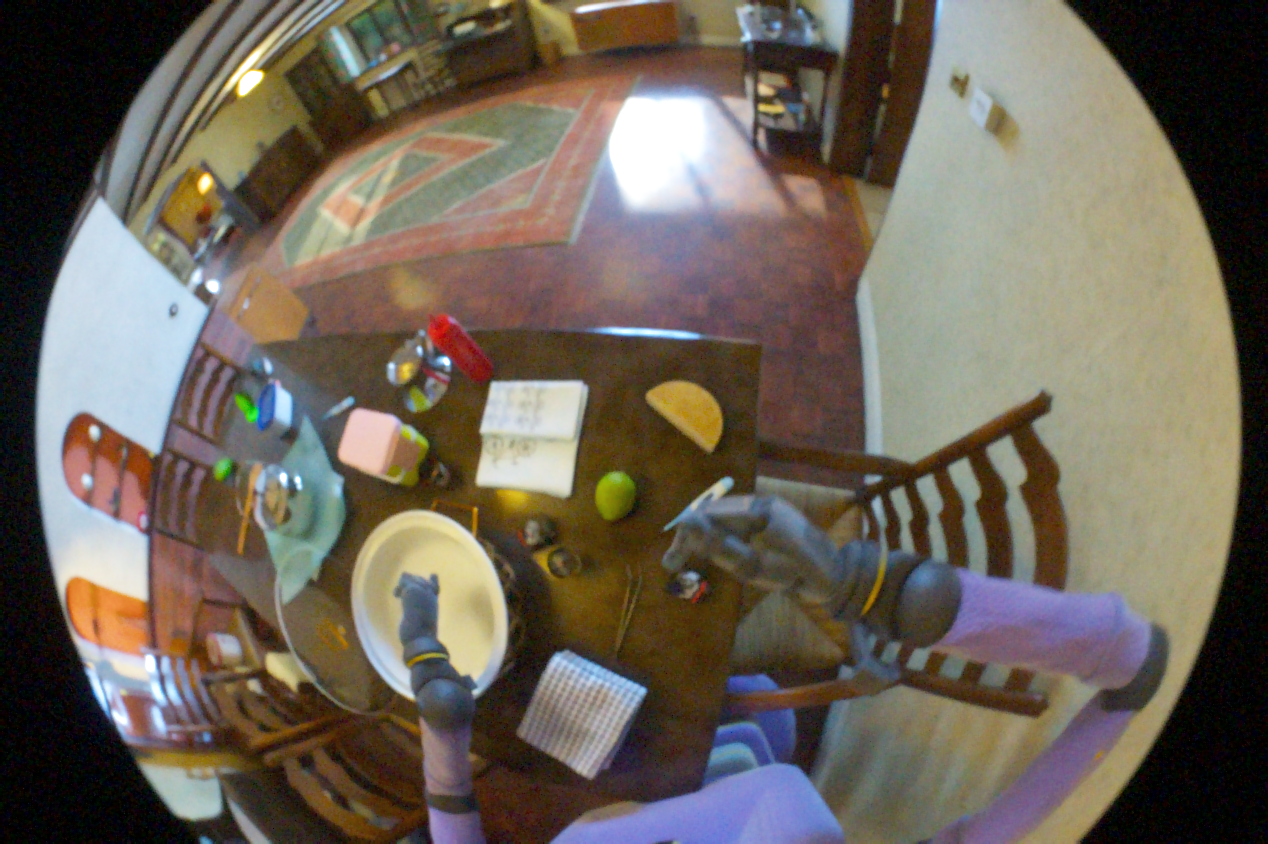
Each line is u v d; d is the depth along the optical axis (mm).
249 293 1455
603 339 762
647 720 524
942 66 491
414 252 2105
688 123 2222
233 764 608
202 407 958
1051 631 143
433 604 467
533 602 614
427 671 382
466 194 2240
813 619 814
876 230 1709
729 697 583
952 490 539
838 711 986
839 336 1529
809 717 1062
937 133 667
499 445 708
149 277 619
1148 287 133
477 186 2254
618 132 2267
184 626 822
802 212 1795
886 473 655
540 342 780
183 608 857
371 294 2054
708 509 285
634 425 695
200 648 883
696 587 557
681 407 662
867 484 833
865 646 217
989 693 298
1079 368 325
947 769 376
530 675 570
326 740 551
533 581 626
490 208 2121
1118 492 220
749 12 1571
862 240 1688
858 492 870
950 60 440
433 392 759
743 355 712
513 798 1050
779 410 1459
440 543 620
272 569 696
